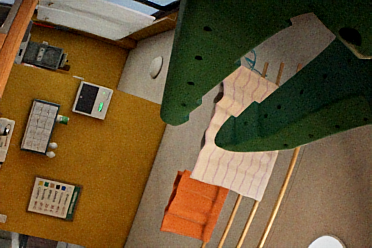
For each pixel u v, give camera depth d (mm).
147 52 4337
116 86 5477
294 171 1648
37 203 3464
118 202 3633
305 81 74
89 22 3919
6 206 3429
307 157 1556
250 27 52
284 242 1663
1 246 5924
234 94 1268
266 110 90
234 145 101
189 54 66
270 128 88
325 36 1351
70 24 4353
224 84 1254
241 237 1582
